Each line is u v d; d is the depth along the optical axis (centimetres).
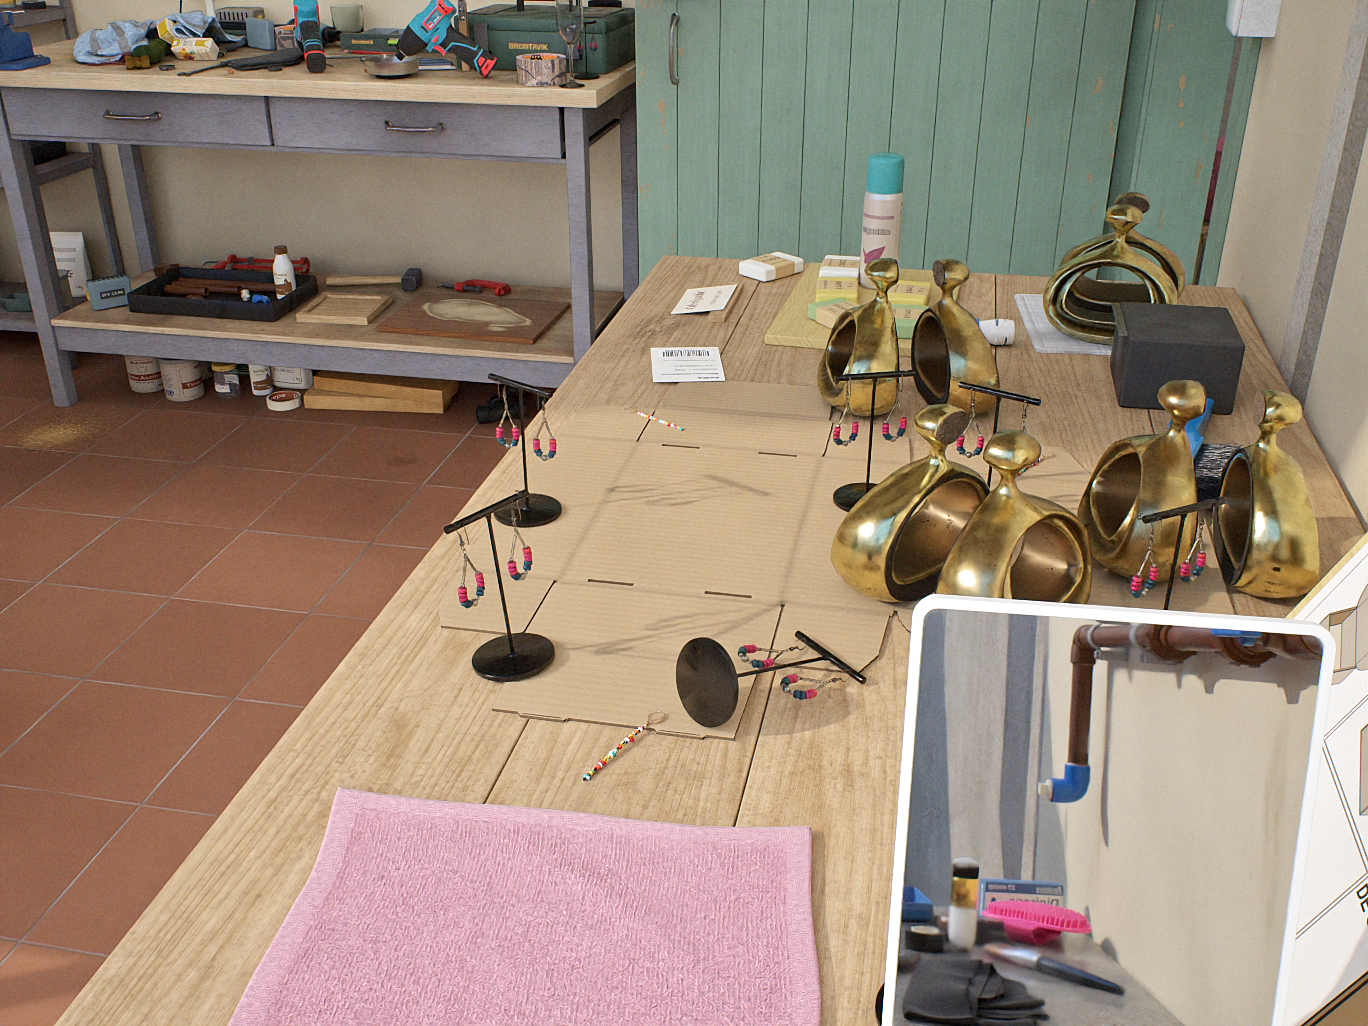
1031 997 45.5
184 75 305.0
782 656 93.5
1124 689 43.1
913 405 135.5
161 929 70.7
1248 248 170.0
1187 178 283.6
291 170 378.6
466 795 80.5
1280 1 164.3
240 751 224.0
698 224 308.2
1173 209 287.0
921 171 292.6
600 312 352.7
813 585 102.4
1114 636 42.8
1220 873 43.8
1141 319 136.2
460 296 360.2
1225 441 127.3
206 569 279.7
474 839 76.4
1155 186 285.7
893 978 46.0
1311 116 144.9
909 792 44.6
